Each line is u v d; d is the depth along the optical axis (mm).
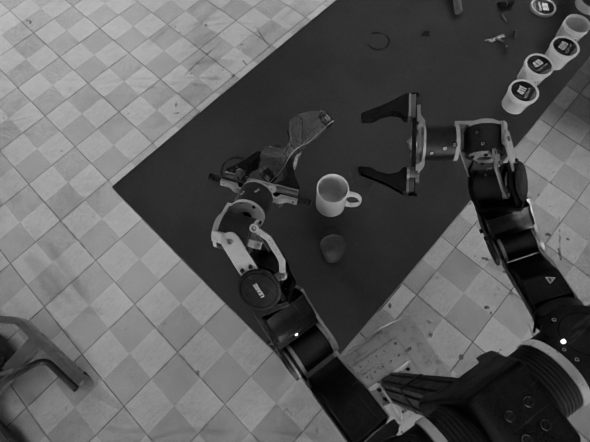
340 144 1085
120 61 2250
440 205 1011
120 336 1694
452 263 1766
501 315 1678
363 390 522
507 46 1194
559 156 1946
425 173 1045
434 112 1114
